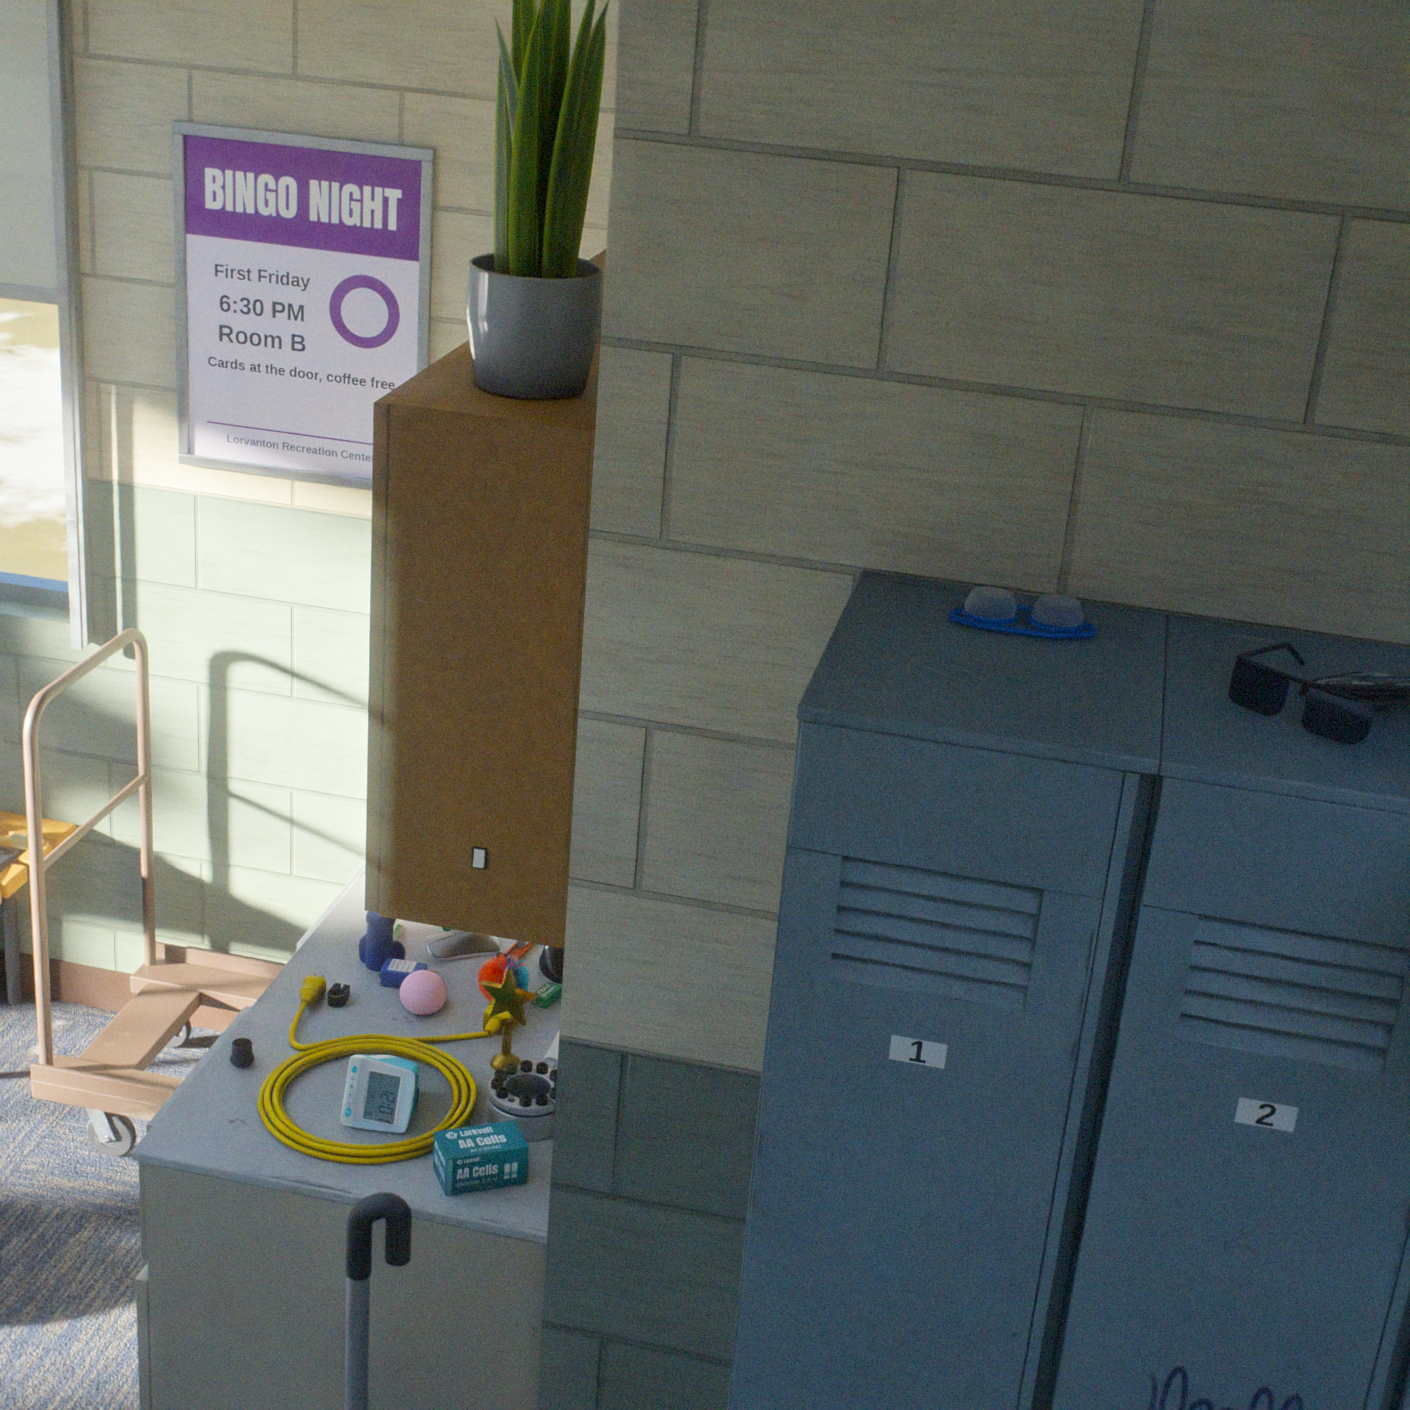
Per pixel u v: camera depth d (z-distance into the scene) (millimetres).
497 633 2344
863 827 1843
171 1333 2784
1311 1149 1861
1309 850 1761
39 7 3871
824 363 2092
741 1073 2411
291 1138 2719
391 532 2327
